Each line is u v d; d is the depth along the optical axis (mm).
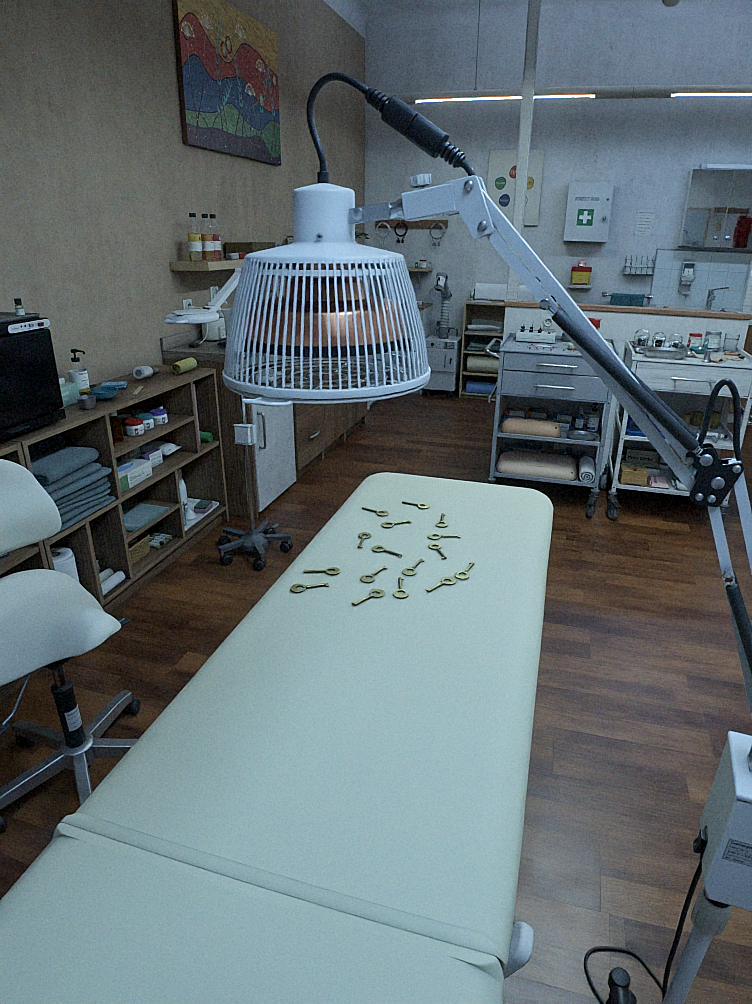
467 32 4943
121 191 2643
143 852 789
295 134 4165
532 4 2972
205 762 928
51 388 2020
